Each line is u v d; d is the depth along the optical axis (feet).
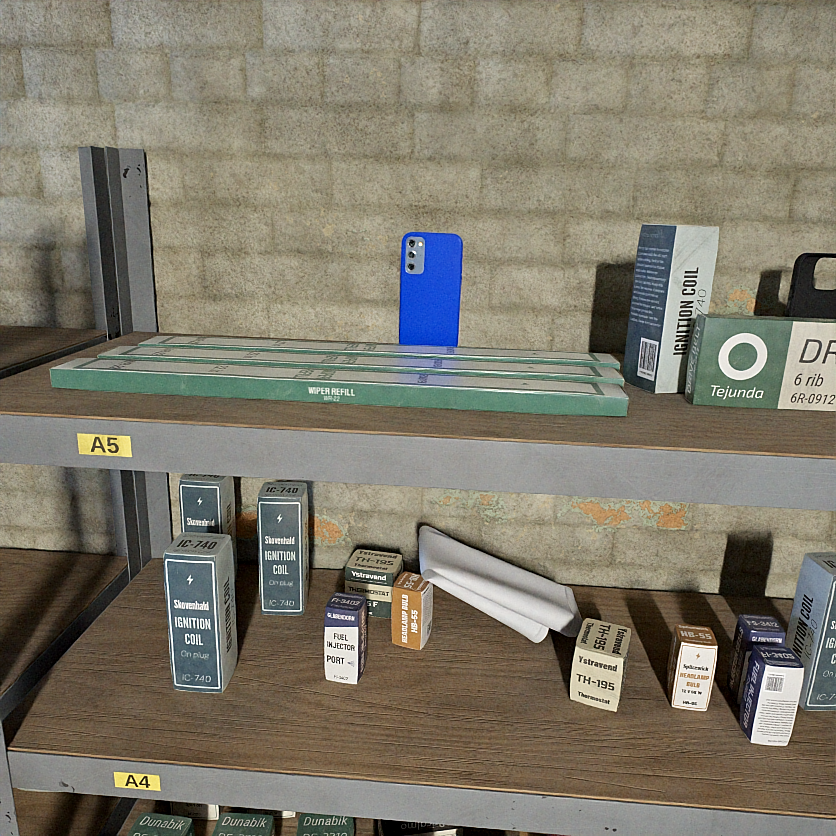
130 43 3.246
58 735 2.607
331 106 3.271
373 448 2.110
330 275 3.473
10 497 3.948
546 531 3.775
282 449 2.132
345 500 3.801
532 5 3.087
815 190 3.211
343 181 3.346
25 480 3.905
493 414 2.323
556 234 3.342
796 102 3.118
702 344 2.456
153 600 3.505
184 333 3.607
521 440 2.082
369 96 3.235
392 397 2.357
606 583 3.832
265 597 3.385
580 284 3.399
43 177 3.444
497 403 2.338
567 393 2.314
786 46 3.057
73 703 2.774
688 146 3.195
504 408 2.341
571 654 3.191
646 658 3.181
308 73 3.221
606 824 2.433
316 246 3.442
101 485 3.879
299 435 2.115
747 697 2.717
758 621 2.864
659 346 2.609
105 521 3.945
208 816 3.773
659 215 3.293
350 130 3.281
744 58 3.089
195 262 3.503
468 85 3.190
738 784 2.490
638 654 3.208
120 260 3.408
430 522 3.809
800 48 3.055
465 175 3.300
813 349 2.439
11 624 3.270
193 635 2.784
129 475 3.776
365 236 3.412
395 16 3.135
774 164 3.195
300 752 2.566
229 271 3.502
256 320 3.562
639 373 2.727
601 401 2.314
